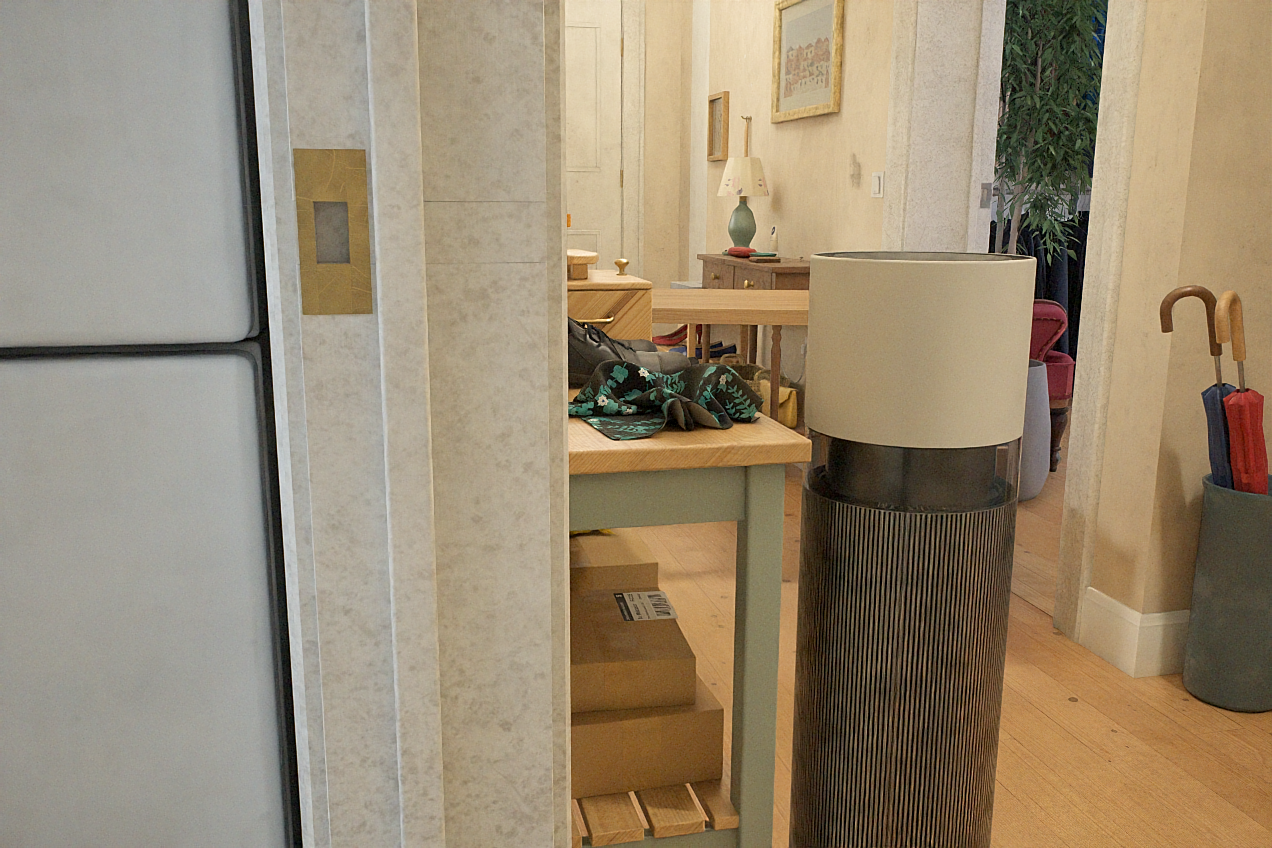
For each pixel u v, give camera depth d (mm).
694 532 3428
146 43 673
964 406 1118
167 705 758
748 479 1133
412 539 640
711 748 1278
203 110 687
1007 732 2147
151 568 737
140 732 758
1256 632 2190
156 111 681
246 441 736
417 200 602
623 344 1451
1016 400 1154
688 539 3357
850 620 1196
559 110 628
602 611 1405
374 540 646
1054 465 4207
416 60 588
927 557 1149
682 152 5724
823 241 3984
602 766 1245
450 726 681
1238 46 2160
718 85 5092
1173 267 2247
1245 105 2191
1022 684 2360
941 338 1101
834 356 1162
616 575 1590
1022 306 1131
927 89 3289
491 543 663
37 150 671
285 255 610
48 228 681
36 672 734
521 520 665
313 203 601
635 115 5662
